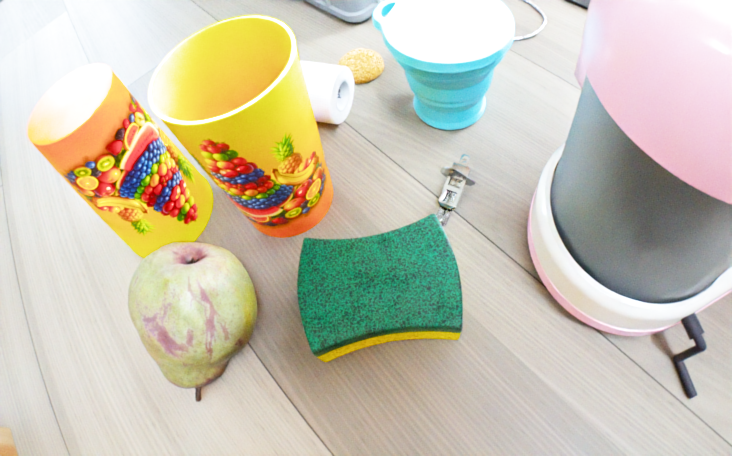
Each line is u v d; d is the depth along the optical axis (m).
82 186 0.230
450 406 0.207
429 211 0.281
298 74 0.211
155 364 0.247
